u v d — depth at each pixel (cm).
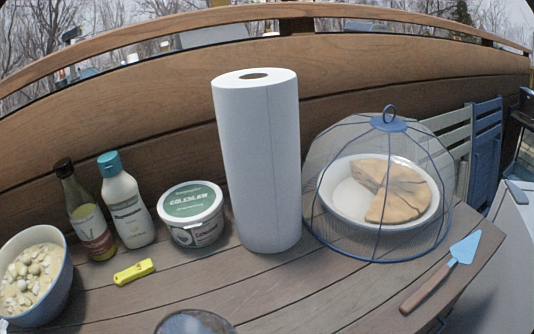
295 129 38.2
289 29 52.9
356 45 58.3
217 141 55.5
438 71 74.6
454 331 65.8
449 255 40.4
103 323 34.3
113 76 41.2
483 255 38.1
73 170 39.3
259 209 42.0
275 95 33.6
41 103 36.3
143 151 49.8
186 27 41.1
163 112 48.3
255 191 40.4
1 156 35.0
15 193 39.3
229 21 43.5
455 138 85.4
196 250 48.8
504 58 96.4
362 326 33.0
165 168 53.3
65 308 35.5
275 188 40.2
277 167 38.7
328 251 46.2
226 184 61.4
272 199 41.1
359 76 62.6
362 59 60.7
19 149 37.0
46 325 31.2
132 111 45.6
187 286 41.9
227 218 56.0
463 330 59.5
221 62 48.6
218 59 48.1
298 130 39.2
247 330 34.7
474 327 53.2
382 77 65.7
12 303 26.5
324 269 43.0
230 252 48.1
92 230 42.6
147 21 37.9
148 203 54.9
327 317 35.3
